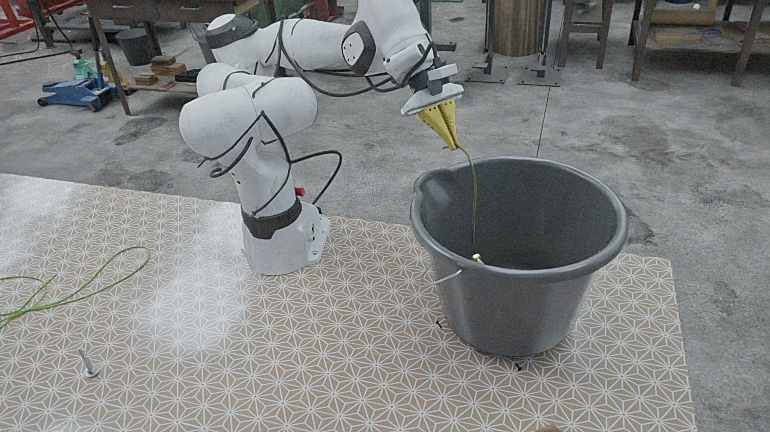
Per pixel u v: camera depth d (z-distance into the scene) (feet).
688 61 14.442
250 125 3.324
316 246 4.111
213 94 3.319
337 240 4.211
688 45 13.155
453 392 3.039
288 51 3.978
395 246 4.112
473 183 3.506
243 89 3.361
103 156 11.924
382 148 11.510
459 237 3.606
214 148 3.315
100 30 12.453
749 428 5.940
